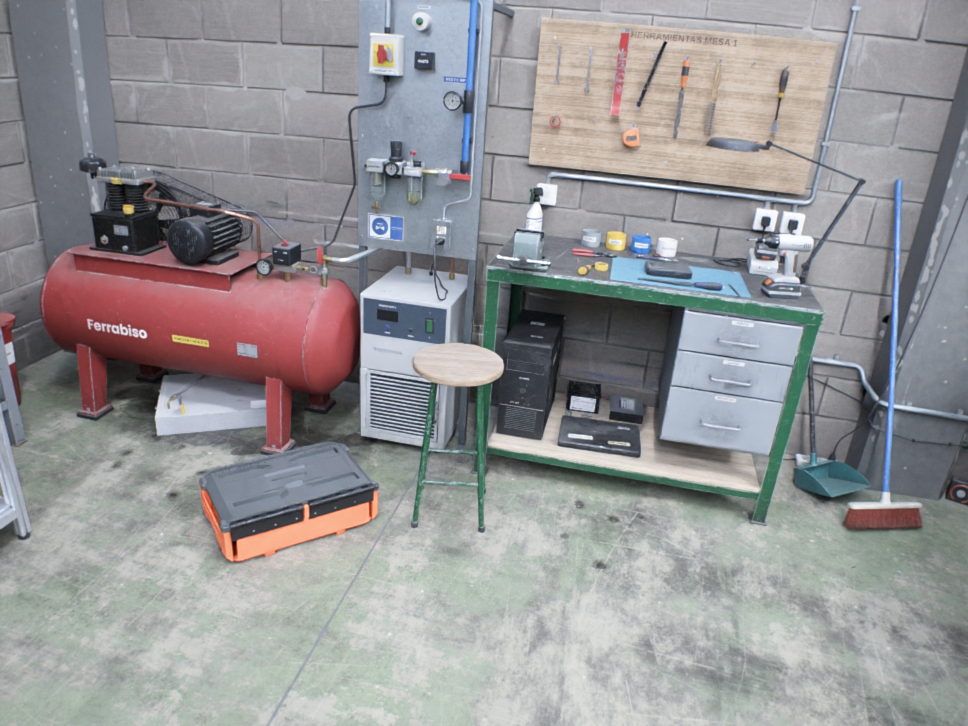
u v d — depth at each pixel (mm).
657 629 2168
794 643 2141
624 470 2770
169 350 2874
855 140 2684
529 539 2544
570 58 2775
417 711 1833
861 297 2904
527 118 2933
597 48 2738
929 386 2773
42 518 2434
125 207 2837
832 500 2906
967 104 2413
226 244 2900
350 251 3350
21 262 3395
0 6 3019
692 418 2609
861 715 1894
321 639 2038
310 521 2392
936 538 2693
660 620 2205
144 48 3188
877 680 2014
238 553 2281
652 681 1976
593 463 2790
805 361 2437
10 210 3278
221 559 2322
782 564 2498
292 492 2381
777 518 2762
